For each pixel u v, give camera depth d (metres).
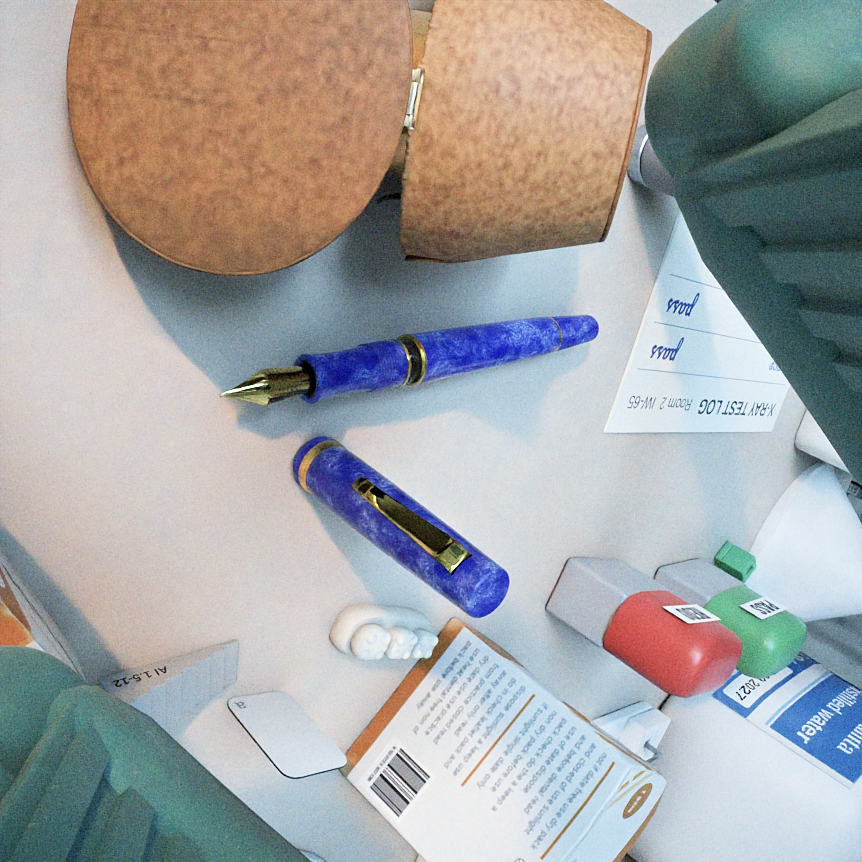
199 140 0.133
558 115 0.149
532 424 0.273
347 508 0.196
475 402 0.250
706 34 0.056
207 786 0.066
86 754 0.057
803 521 0.453
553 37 0.146
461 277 0.226
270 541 0.218
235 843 0.063
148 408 0.179
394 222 0.203
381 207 0.199
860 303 0.051
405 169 0.154
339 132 0.134
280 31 0.127
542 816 0.236
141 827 0.056
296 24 0.127
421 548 0.179
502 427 0.263
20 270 0.148
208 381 0.186
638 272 0.279
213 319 0.181
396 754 0.268
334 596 0.243
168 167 0.135
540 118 0.148
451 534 0.181
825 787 0.396
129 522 0.186
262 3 0.125
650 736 0.418
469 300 0.231
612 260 0.267
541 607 0.325
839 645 1.094
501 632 0.313
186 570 0.203
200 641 0.215
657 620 0.294
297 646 0.241
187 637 0.211
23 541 0.170
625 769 0.235
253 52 0.128
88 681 0.195
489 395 0.253
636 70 0.150
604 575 0.316
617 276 0.272
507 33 0.144
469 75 0.145
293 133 0.134
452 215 0.160
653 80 0.064
